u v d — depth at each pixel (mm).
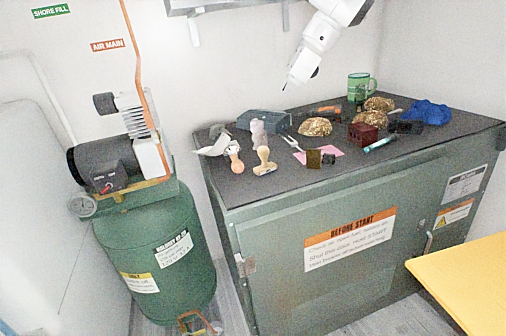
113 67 899
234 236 606
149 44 903
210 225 1354
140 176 860
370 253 786
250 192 618
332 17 572
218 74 1023
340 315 908
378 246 783
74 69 865
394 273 896
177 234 814
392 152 693
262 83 1097
